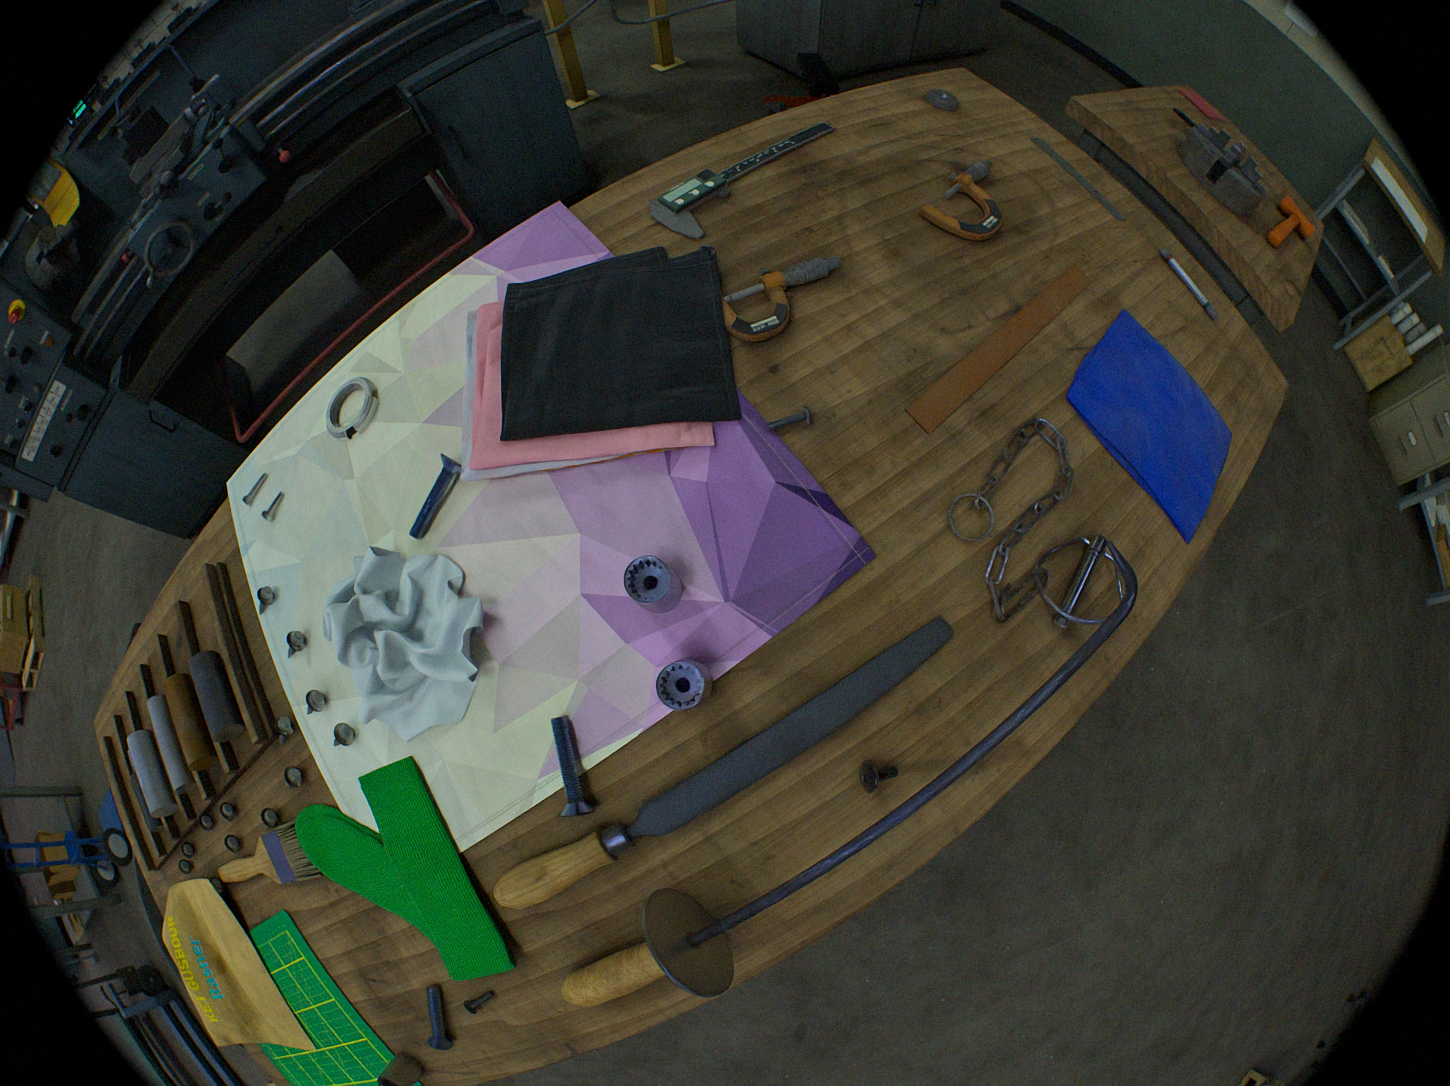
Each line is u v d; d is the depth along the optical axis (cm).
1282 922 86.7
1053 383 38.1
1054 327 39.3
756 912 26.5
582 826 32.6
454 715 33.9
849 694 33.3
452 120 95.6
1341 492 121.8
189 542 134.4
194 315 76.6
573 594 35.8
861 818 32.2
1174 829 104.3
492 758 33.6
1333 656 108.7
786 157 44.2
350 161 80.9
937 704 33.5
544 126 115.4
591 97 167.8
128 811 29.7
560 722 32.9
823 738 33.4
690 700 29.6
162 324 84.5
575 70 151.7
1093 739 112.5
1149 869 102.4
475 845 32.4
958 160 44.1
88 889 80.0
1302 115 80.6
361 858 31.2
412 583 34.9
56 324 41.3
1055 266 40.8
